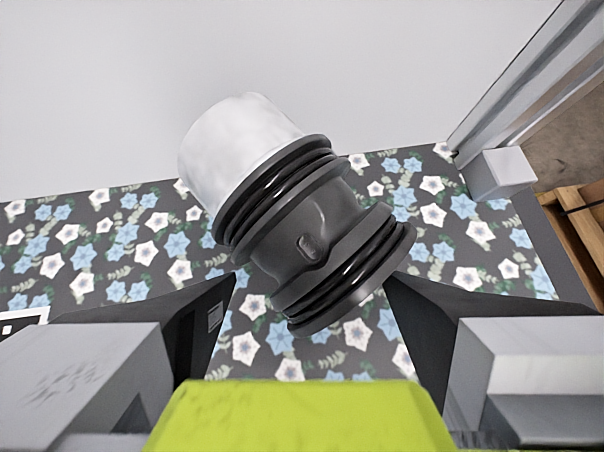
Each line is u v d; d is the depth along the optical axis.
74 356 0.051
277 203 0.095
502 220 0.231
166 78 0.159
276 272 0.117
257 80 0.168
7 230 0.260
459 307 0.063
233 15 0.130
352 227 0.100
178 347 0.068
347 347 0.201
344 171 0.127
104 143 0.207
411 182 0.251
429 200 0.243
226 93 0.175
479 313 0.060
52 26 0.125
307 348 0.202
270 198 0.098
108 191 0.270
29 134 0.189
